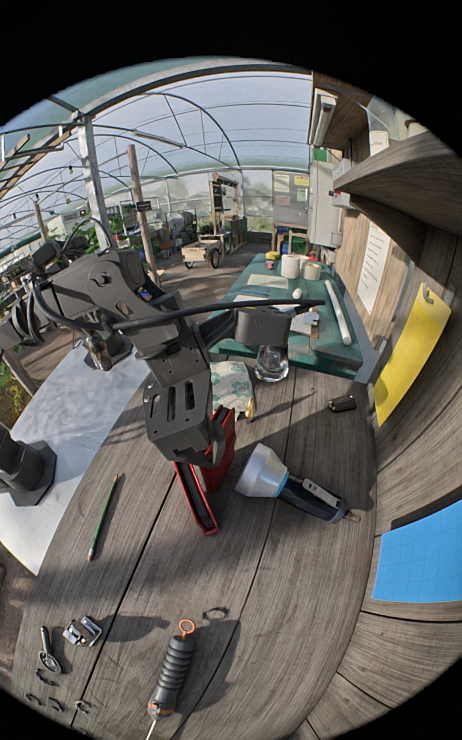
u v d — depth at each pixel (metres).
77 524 0.320
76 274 0.115
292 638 0.184
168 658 0.158
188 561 0.284
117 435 0.441
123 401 0.606
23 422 0.588
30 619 0.172
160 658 0.171
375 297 0.469
